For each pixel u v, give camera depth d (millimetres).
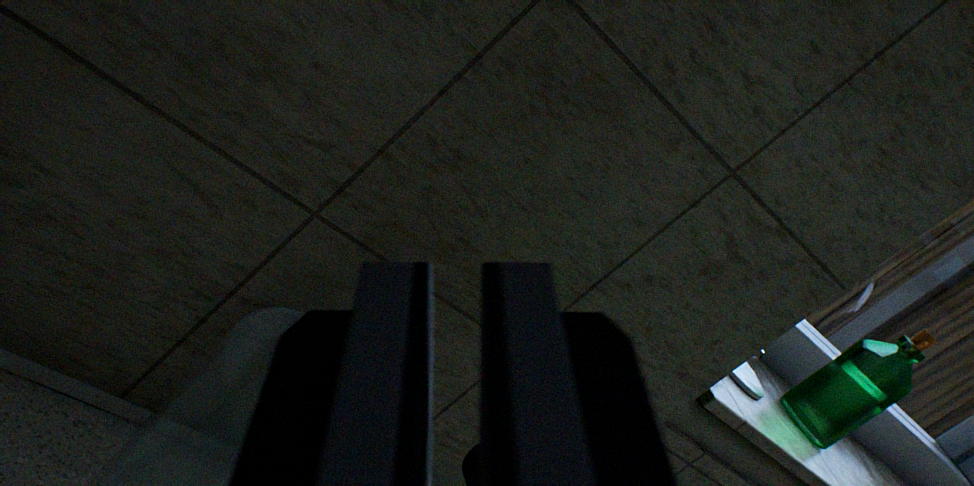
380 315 82
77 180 408
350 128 422
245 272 458
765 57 452
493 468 65
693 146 475
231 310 470
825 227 533
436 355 523
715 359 582
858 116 488
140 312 458
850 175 513
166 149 408
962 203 546
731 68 451
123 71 383
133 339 467
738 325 567
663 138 467
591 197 480
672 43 435
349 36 396
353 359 76
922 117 499
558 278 509
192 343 477
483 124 438
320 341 86
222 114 404
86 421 471
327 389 79
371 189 445
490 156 450
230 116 405
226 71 393
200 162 416
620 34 426
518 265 92
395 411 69
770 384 803
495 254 488
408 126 429
